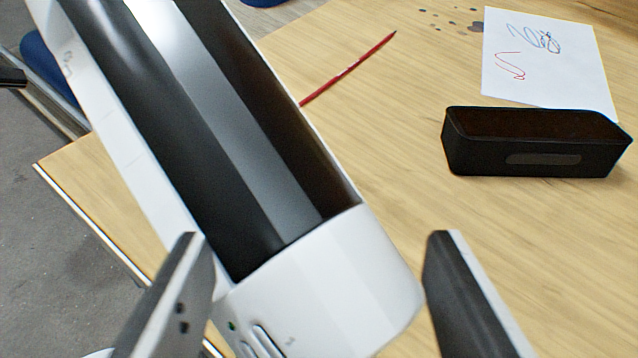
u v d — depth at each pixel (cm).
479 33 55.5
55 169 37.6
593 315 31.4
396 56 51.3
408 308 11.5
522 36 55.4
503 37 55.0
